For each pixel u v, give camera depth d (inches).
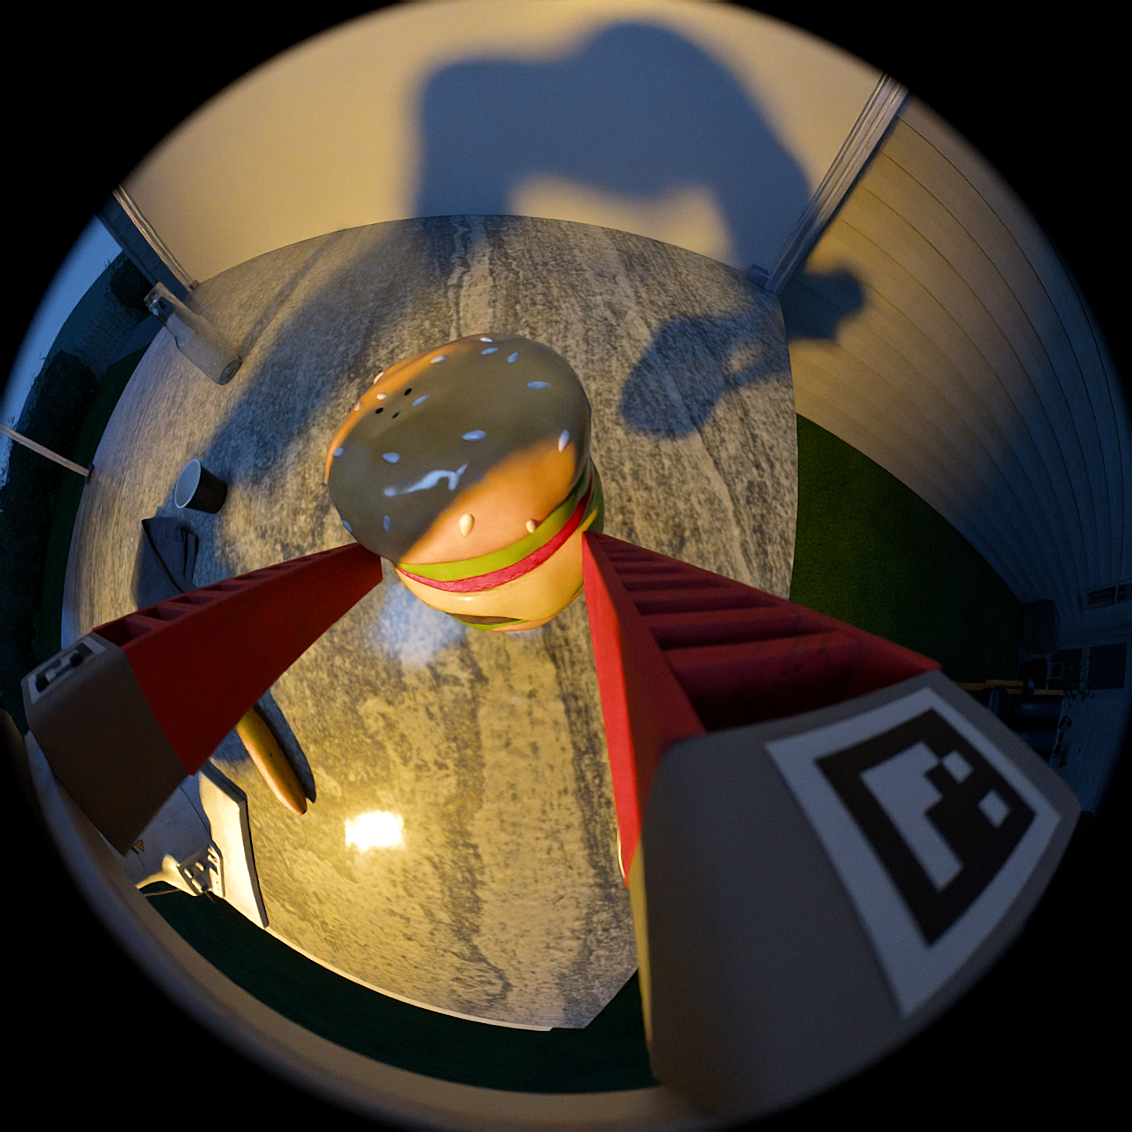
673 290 14.65
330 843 9.32
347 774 10.06
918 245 10.78
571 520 3.72
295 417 12.24
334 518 11.61
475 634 11.30
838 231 16.74
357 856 9.35
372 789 10.05
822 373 39.46
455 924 9.03
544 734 10.89
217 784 8.53
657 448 12.77
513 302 13.78
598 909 9.61
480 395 2.66
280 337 13.10
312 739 10.16
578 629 11.52
